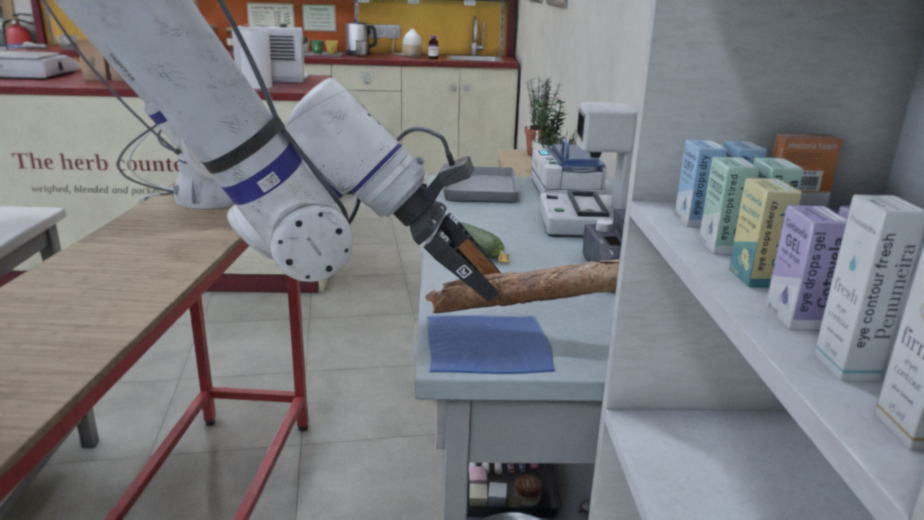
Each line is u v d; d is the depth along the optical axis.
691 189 0.707
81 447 2.171
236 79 0.769
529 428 1.036
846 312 0.438
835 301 0.450
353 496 1.999
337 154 0.966
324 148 0.964
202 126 0.759
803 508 0.743
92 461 2.110
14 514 1.897
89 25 1.424
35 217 1.851
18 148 2.972
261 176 0.797
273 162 0.800
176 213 1.737
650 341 0.874
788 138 0.736
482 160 4.670
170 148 1.557
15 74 3.046
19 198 3.054
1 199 3.053
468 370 0.986
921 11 0.735
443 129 4.586
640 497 0.753
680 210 0.737
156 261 1.445
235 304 3.142
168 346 2.773
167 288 1.323
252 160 0.787
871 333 0.431
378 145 0.976
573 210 1.551
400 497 2.001
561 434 1.041
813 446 0.845
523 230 1.555
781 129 0.778
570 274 1.011
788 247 0.510
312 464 2.125
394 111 4.534
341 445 2.216
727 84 0.757
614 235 1.326
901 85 0.763
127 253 1.482
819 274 0.491
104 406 2.379
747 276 0.579
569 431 1.040
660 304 0.855
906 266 0.414
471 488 1.536
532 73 3.932
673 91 0.759
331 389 2.515
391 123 4.562
